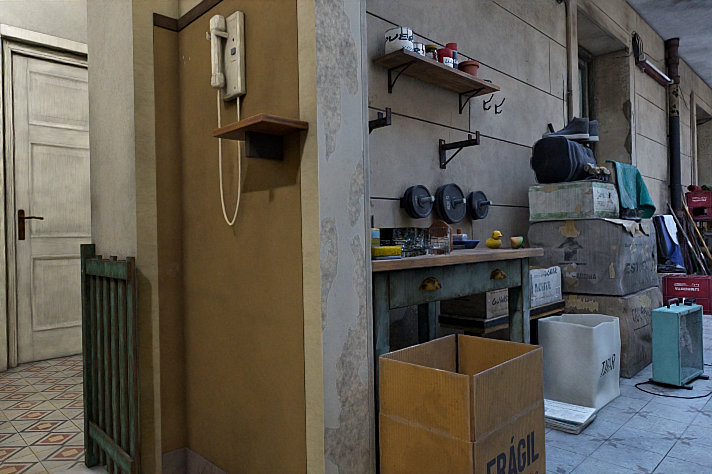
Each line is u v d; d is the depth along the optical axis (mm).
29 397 2591
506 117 3183
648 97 5538
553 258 2991
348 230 1178
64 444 1978
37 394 2639
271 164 1241
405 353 1306
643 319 2830
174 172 1594
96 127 1768
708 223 6948
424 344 1368
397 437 1181
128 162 1548
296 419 1181
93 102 1788
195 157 1536
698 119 8293
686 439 1900
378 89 2307
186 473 1603
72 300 3523
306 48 1137
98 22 1736
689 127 7005
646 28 5528
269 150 1176
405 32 2211
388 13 2367
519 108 3314
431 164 2594
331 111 1145
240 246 1352
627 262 2752
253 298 1309
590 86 5184
